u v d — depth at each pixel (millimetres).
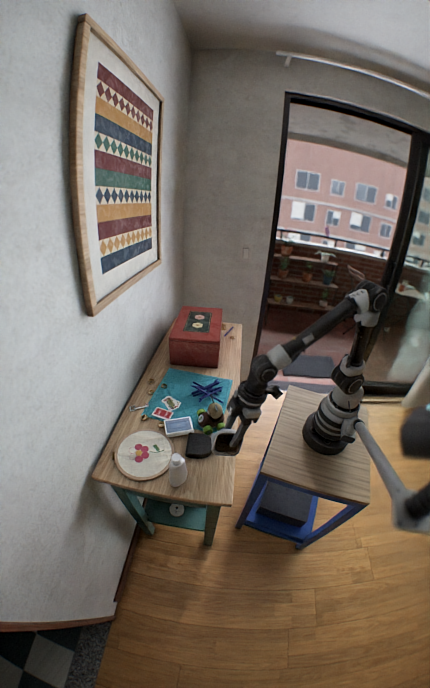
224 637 553
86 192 432
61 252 415
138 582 744
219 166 1178
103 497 646
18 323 330
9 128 207
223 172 1194
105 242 557
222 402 841
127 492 644
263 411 1779
